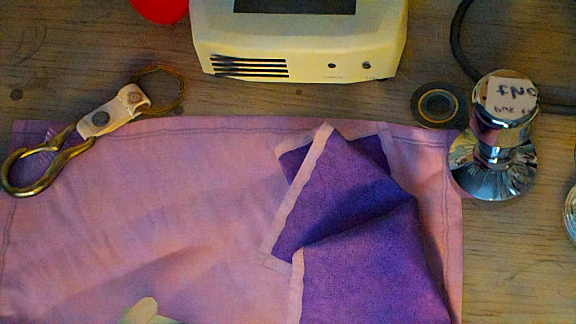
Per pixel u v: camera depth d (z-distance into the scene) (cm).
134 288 65.5
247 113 69.5
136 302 65.1
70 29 72.4
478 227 65.9
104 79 70.9
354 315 62.8
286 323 64.2
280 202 67.0
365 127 68.3
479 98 58.5
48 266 66.3
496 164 64.1
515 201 65.9
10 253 66.7
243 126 69.0
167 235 66.6
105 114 68.8
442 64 70.1
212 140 68.8
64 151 68.1
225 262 65.7
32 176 68.5
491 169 64.5
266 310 64.5
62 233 67.0
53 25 72.5
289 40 65.9
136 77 70.1
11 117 70.2
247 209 66.9
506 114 58.1
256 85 70.2
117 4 72.9
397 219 63.3
